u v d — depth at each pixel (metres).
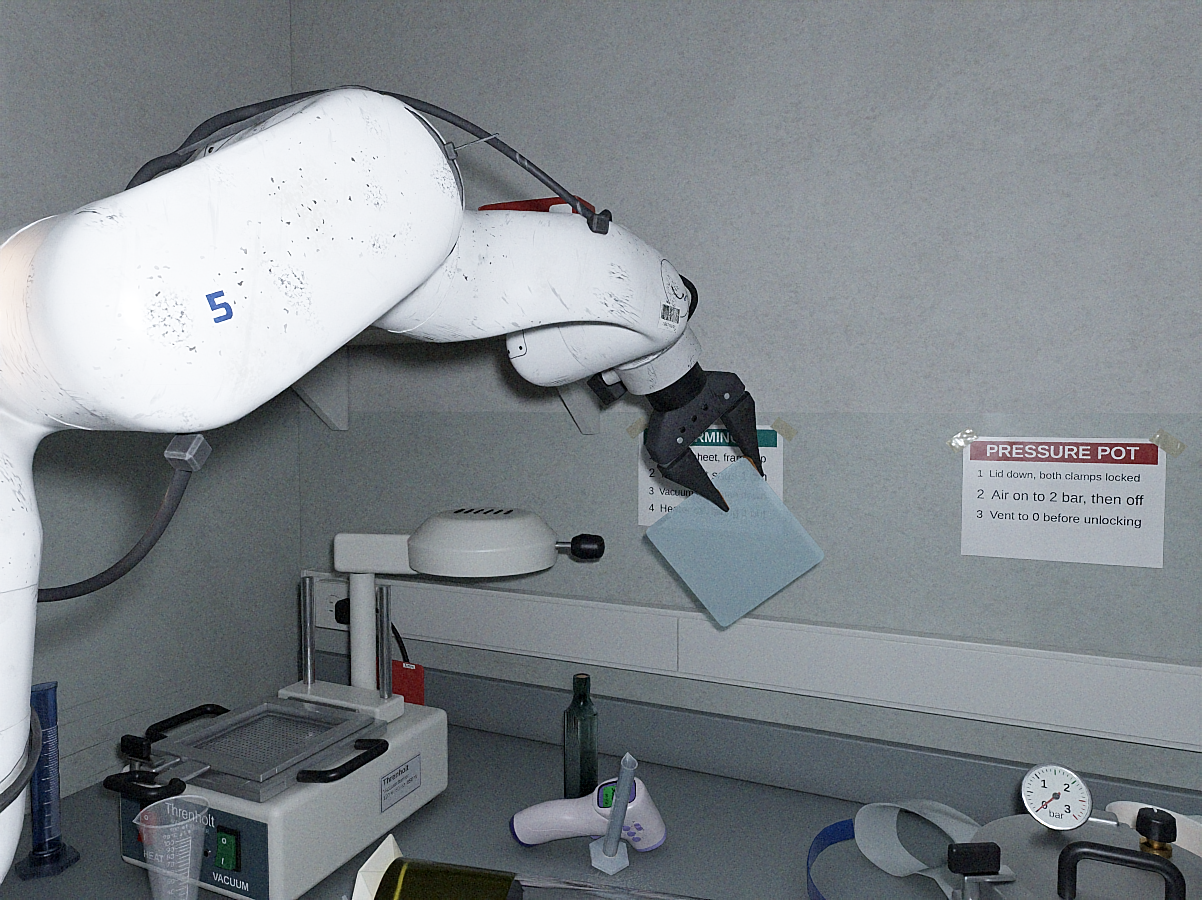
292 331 0.300
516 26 1.117
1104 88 0.841
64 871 0.819
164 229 0.263
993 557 0.903
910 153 0.919
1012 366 0.887
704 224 1.021
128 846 0.807
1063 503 0.870
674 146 1.033
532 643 1.116
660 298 0.551
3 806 0.281
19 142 0.919
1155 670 0.822
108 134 1.014
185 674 1.128
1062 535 0.871
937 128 0.907
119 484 1.035
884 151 0.931
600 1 1.065
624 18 1.052
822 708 0.988
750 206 0.996
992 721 0.886
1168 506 0.834
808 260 0.971
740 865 0.828
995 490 0.896
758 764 1.003
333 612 1.226
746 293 1.003
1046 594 0.883
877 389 0.945
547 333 0.592
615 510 1.089
